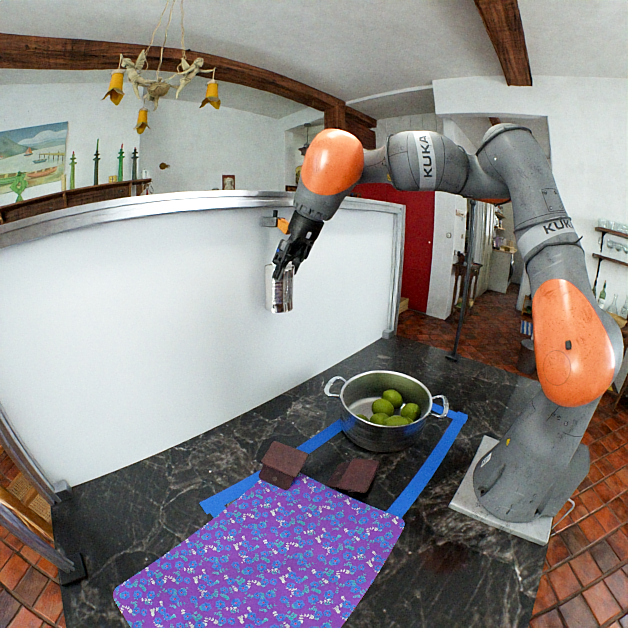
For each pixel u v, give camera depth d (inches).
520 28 29.10
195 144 122.78
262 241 27.06
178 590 10.11
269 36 61.31
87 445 17.26
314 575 12.77
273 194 24.59
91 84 60.58
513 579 8.86
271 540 15.65
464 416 28.34
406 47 62.00
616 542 16.27
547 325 12.11
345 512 18.25
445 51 57.94
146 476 19.98
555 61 37.03
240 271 26.14
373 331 47.78
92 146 72.24
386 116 135.49
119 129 78.45
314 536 16.11
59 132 58.35
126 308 18.86
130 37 43.53
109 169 80.93
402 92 98.33
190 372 24.61
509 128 12.82
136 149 82.62
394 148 17.96
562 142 54.76
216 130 127.89
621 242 48.45
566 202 62.61
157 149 109.14
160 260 20.13
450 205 118.53
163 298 21.14
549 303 12.28
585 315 9.90
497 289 195.31
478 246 164.67
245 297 27.33
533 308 14.08
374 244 41.56
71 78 50.88
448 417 28.63
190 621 8.04
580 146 49.69
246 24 52.54
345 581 12.17
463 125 103.45
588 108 40.48
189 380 24.69
